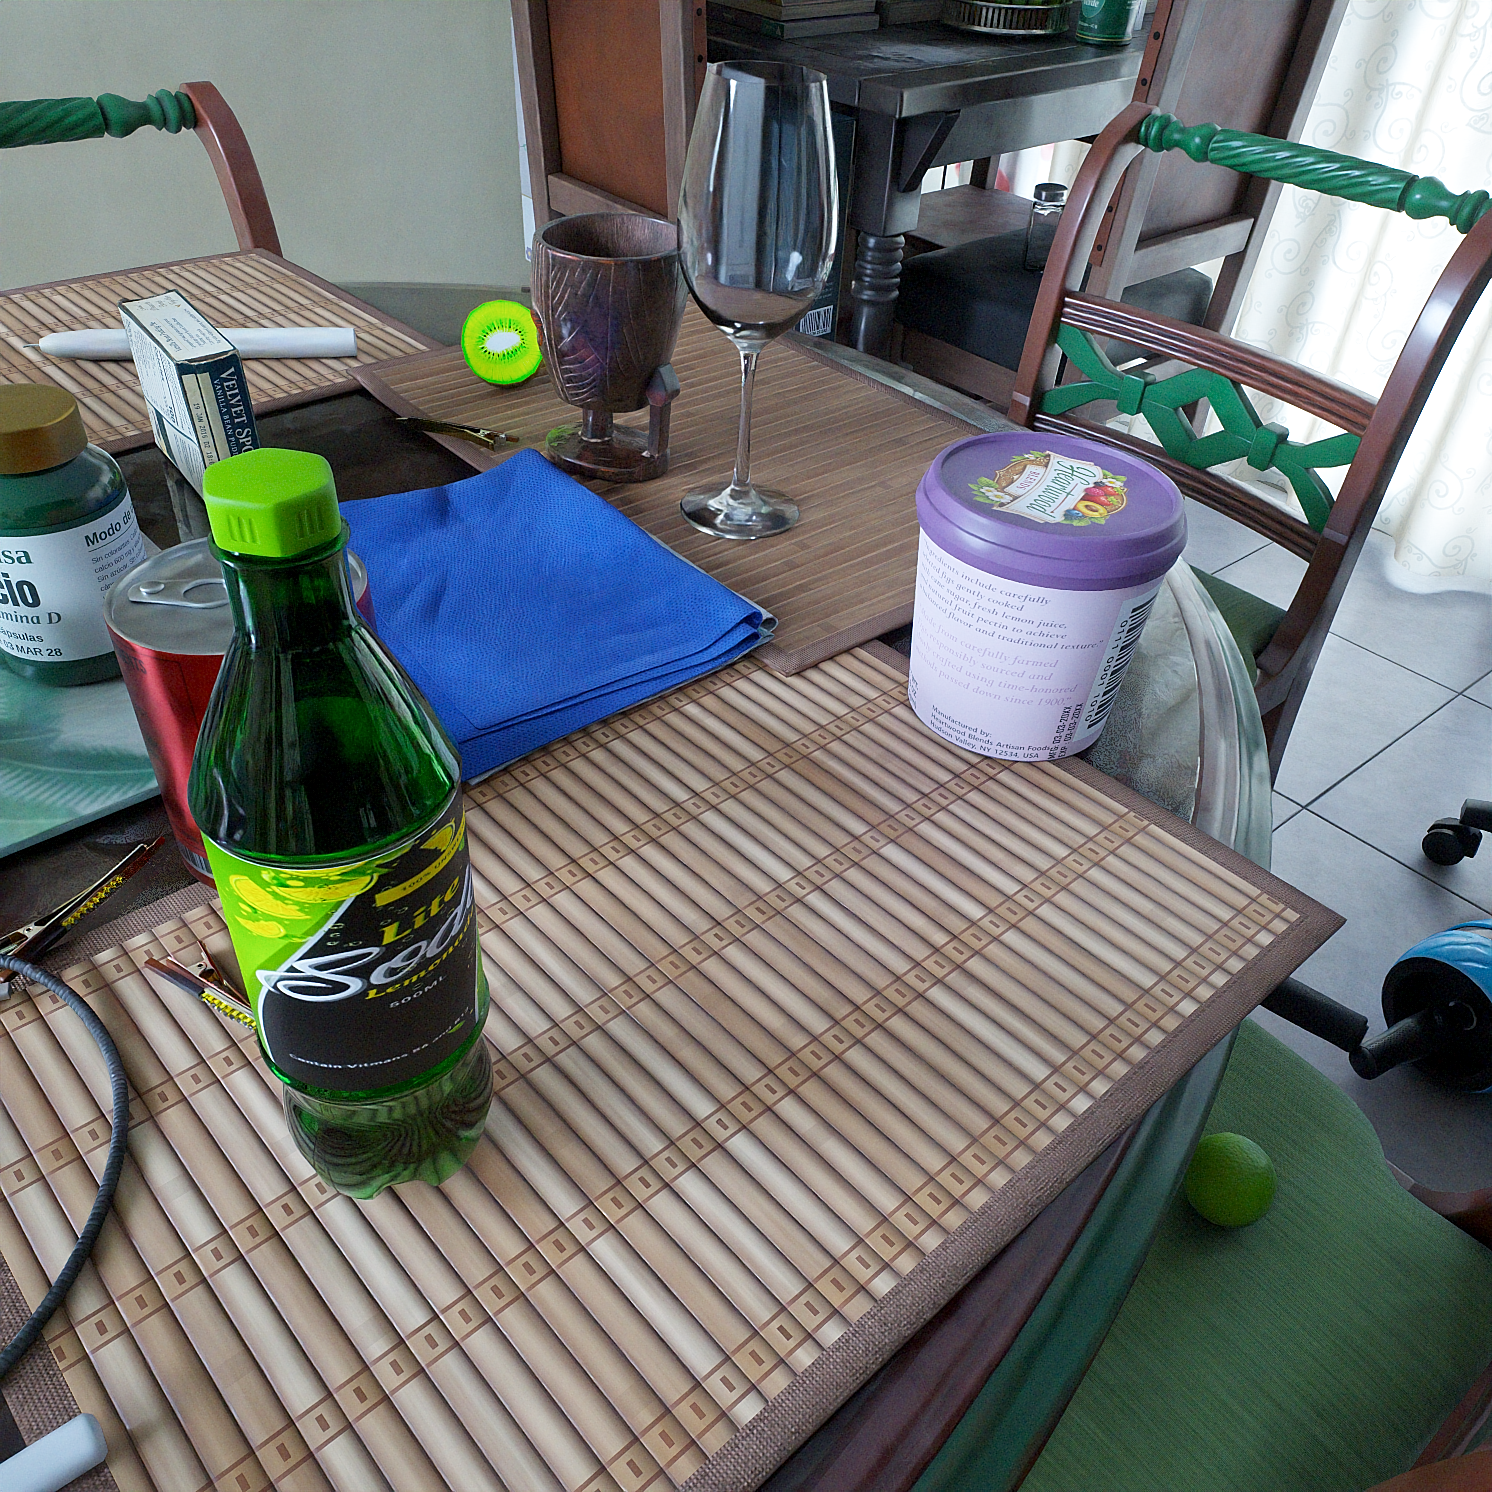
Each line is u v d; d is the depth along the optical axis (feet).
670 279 2.303
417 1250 1.246
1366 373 7.252
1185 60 4.973
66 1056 1.407
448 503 2.391
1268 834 1.934
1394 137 6.972
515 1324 1.193
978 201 7.912
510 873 1.657
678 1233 1.272
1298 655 4.101
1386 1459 2.124
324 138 6.236
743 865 1.689
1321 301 7.553
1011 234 6.670
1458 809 5.833
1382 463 3.748
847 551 2.358
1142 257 5.546
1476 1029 4.496
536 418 2.749
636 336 2.330
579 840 1.712
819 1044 1.462
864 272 5.694
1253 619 4.132
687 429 2.741
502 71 6.644
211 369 2.219
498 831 1.719
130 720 1.849
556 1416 1.131
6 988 1.451
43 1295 1.199
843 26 5.726
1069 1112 1.406
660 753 1.867
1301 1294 2.300
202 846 1.566
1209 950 1.608
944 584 1.778
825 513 2.471
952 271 6.183
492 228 7.037
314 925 0.997
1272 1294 2.294
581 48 5.584
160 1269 1.222
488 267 7.137
